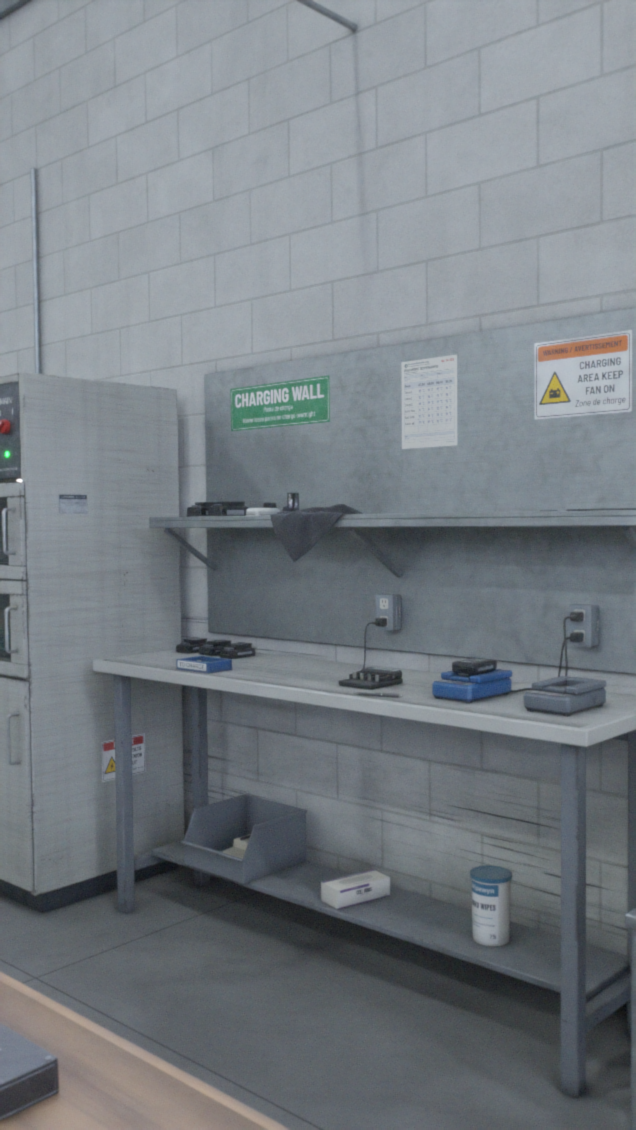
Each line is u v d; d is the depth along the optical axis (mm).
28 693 3549
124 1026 2814
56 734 3632
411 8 3255
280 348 3703
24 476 3522
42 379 3558
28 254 4772
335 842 3619
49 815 3618
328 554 3560
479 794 3201
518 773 3103
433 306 3244
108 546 3779
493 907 2825
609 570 2856
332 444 3527
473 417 3137
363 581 3458
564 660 2961
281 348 3700
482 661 2773
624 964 2712
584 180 2881
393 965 3180
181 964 3203
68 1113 841
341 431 3497
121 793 3605
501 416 3070
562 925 2446
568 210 2917
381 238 3373
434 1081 2523
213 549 3960
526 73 2990
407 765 3389
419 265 3275
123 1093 870
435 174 3219
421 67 3239
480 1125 2338
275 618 3747
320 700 2878
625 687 2859
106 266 4376
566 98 2908
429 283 3251
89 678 3730
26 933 3458
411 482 3306
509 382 3047
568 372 2915
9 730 3543
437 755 3304
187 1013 2884
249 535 3822
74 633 3678
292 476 3661
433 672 3302
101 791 3780
